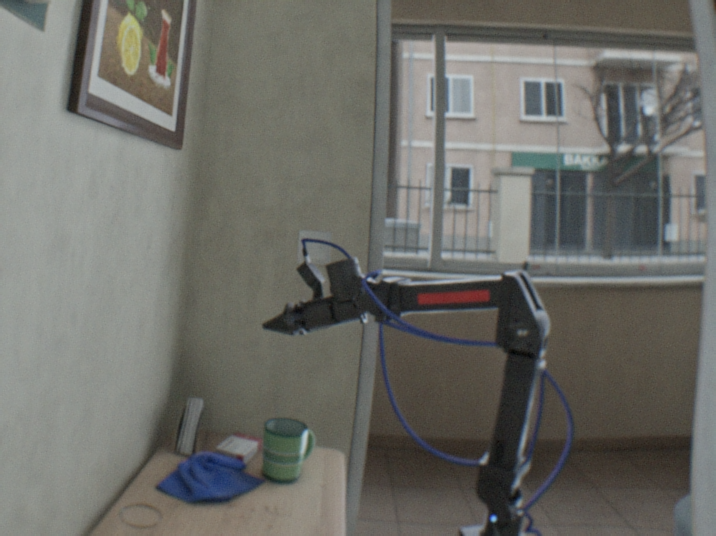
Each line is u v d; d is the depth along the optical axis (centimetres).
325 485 93.8
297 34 142.9
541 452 237.5
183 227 127.7
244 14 147.3
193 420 109.2
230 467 98.4
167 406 119.0
